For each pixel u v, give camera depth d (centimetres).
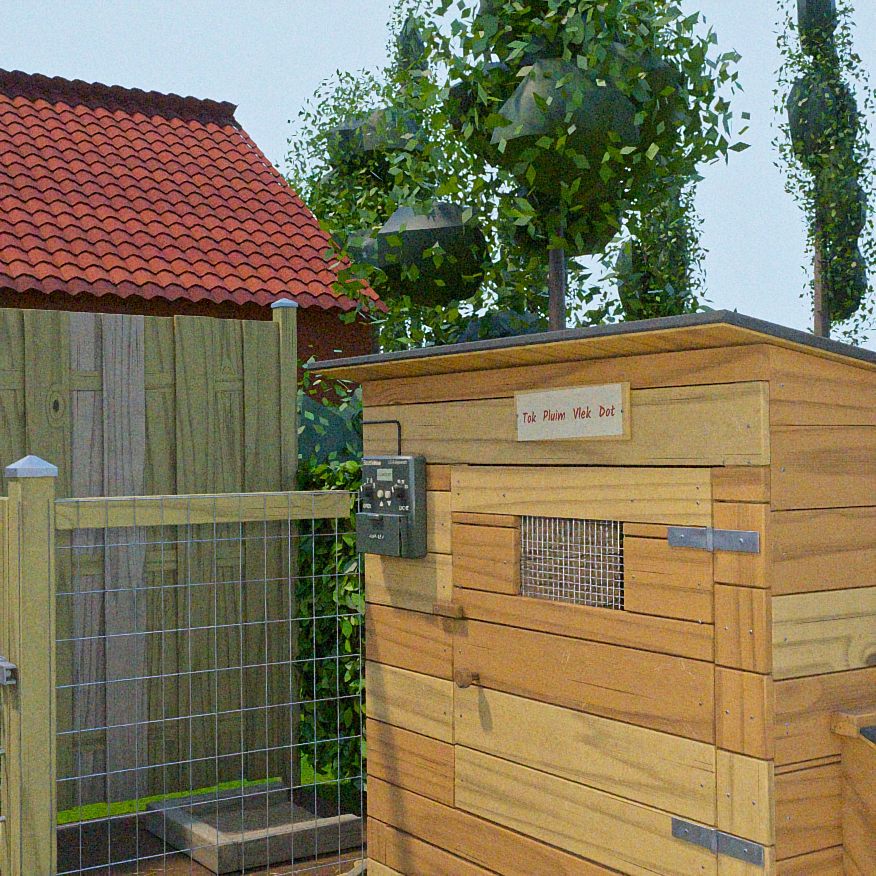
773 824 163.6
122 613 475.3
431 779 226.0
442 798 223.2
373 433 241.3
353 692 473.9
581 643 192.4
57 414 463.2
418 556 225.0
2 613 222.6
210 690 493.5
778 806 164.2
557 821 197.4
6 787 221.0
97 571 472.1
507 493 207.2
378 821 241.1
